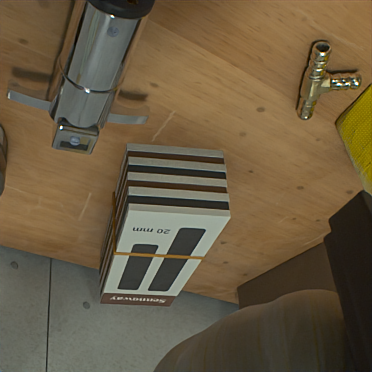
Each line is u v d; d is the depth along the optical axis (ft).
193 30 0.693
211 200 0.912
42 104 0.748
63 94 0.703
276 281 1.440
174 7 0.657
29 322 1.358
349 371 0.186
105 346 1.458
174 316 1.633
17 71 0.773
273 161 0.982
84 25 0.595
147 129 0.903
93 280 1.515
